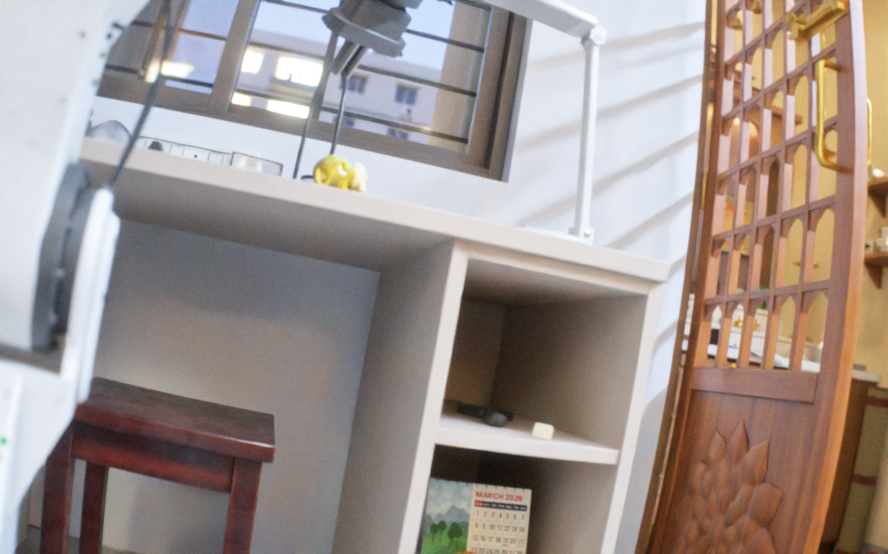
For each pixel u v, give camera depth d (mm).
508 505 973
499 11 1567
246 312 1308
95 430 793
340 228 898
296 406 1313
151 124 1295
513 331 1333
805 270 1103
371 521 960
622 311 926
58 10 404
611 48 1534
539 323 1212
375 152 1438
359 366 1347
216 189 770
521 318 1306
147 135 1283
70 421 780
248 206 850
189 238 1295
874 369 2474
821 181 3031
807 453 969
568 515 937
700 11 1605
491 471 1281
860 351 2579
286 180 767
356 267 1363
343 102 962
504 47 1562
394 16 935
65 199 429
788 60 1253
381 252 1062
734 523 1133
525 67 1490
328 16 929
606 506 842
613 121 1516
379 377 1130
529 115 1471
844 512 2360
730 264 1392
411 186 1401
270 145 1345
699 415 1402
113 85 1330
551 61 1495
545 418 1097
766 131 1332
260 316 1313
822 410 958
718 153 1529
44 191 415
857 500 2248
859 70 1005
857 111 994
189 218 1068
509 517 966
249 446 819
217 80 1382
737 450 1189
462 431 803
